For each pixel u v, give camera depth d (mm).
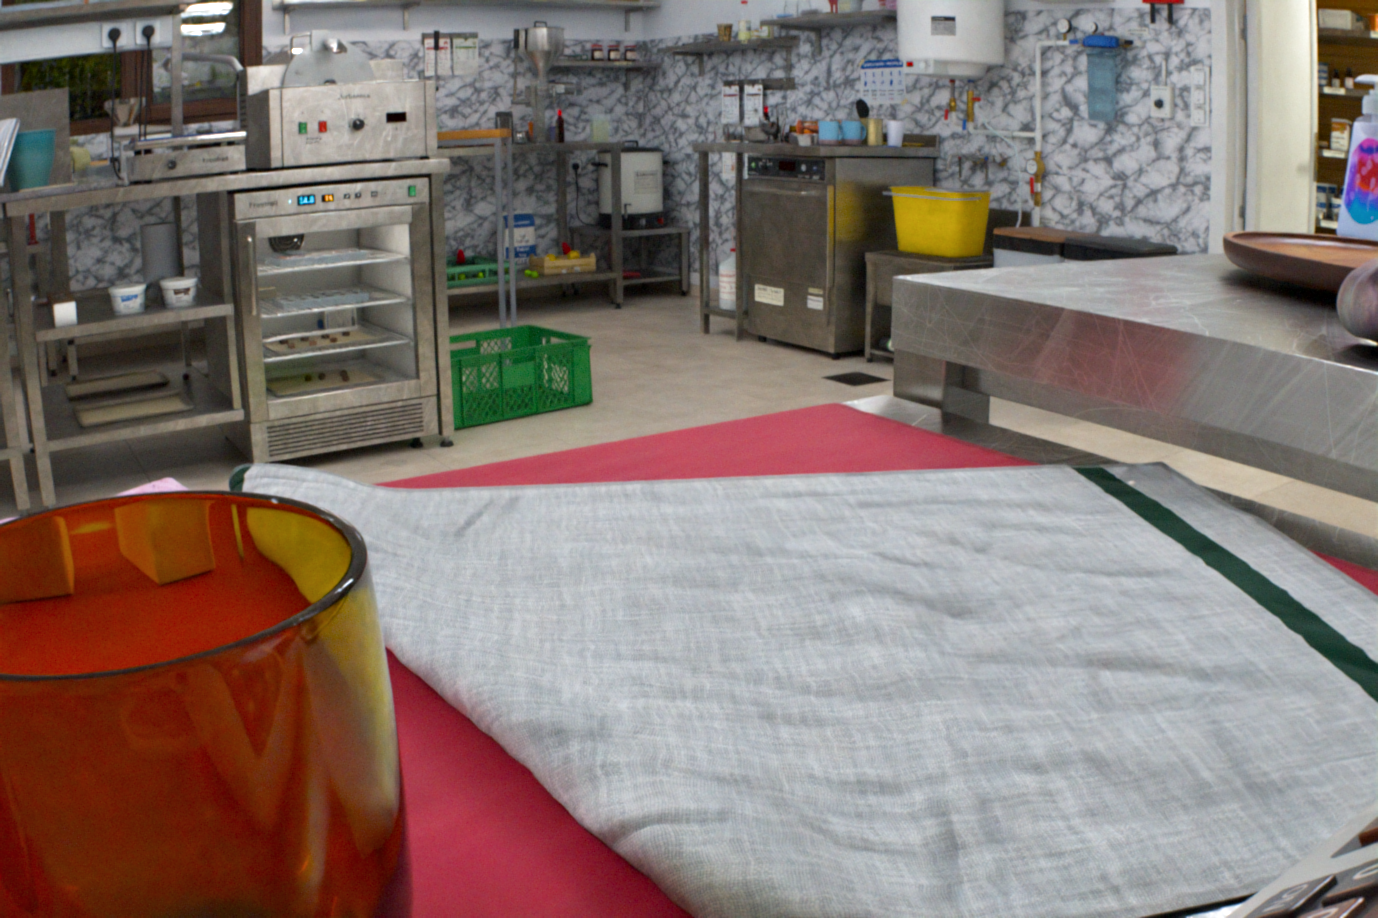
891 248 4897
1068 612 345
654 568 385
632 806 230
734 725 275
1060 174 4398
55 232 5086
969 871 221
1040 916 205
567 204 6705
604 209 6491
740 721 279
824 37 5406
